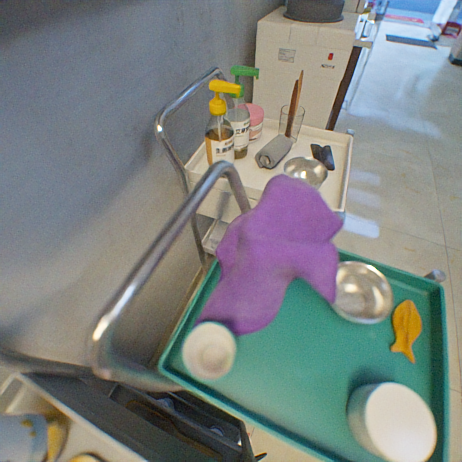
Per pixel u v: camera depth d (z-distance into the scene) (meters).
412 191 1.549
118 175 0.463
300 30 0.701
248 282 0.231
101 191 0.435
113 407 0.348
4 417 0.203
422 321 0.333
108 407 0.336
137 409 0.528
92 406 0.307
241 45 0.796
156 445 0.286
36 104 0.285
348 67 0.985
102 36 0.335
